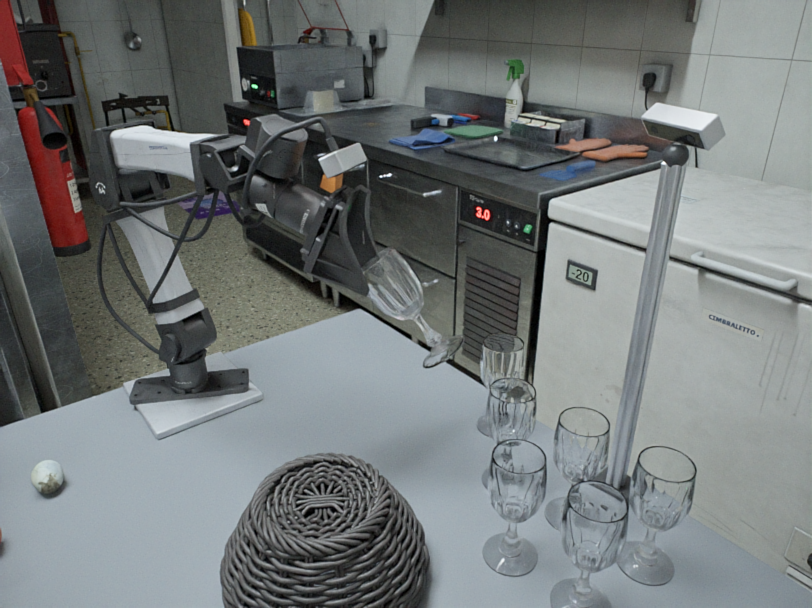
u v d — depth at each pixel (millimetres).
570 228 1726
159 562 795
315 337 1319
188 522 856
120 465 961
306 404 1102
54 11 4717
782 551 1488
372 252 860
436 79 3036
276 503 721
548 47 2483
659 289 761
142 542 825
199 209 4509
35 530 844
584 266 1706
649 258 746
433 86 3066
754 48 1905
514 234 1887
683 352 1547
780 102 1891
